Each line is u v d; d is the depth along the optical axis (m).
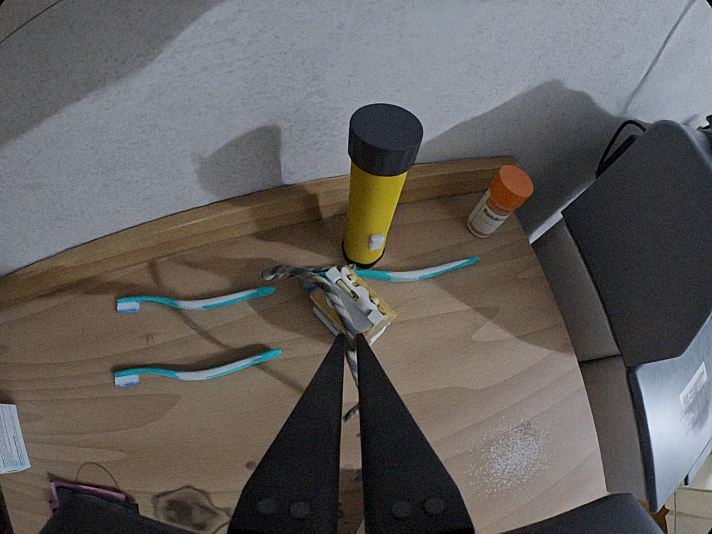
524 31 0.149
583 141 0.300
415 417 0.234
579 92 0.213
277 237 0.294
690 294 0.156
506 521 0.192
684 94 0.206
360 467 0.214
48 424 0.185
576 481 0.205
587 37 0.149
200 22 0.107
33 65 0.073
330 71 0.165
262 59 0.143
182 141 0.178
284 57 0.146
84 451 0.184
